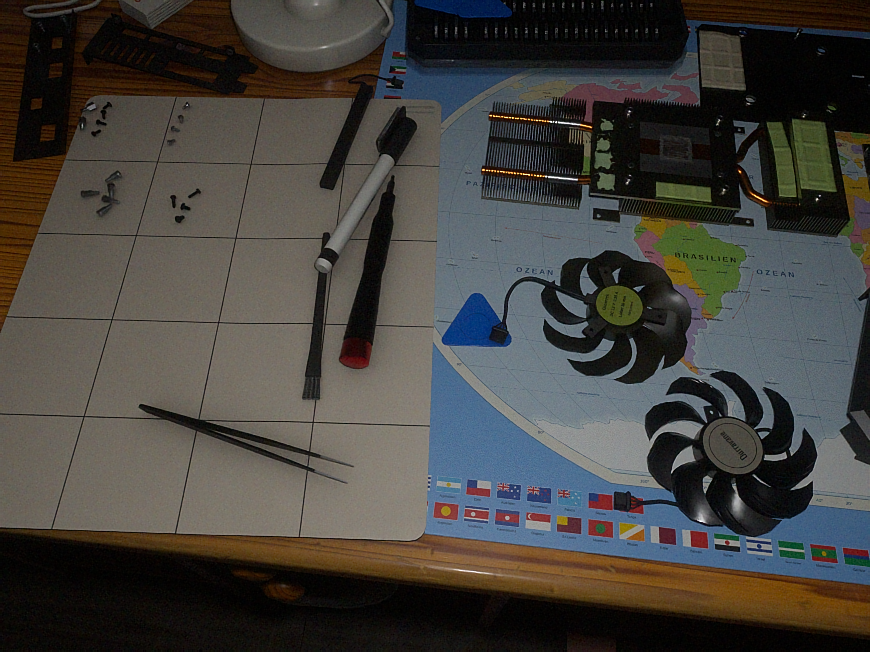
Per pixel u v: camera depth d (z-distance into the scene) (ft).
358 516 1.149
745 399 1.208
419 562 1.126
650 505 1.162
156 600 3.381
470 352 1.300
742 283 1.368
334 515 1.150
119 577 3.433
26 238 1.438
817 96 1.603
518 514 1.156
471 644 3.279
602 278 1.324
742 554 1.123
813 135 1.464
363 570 1.130
